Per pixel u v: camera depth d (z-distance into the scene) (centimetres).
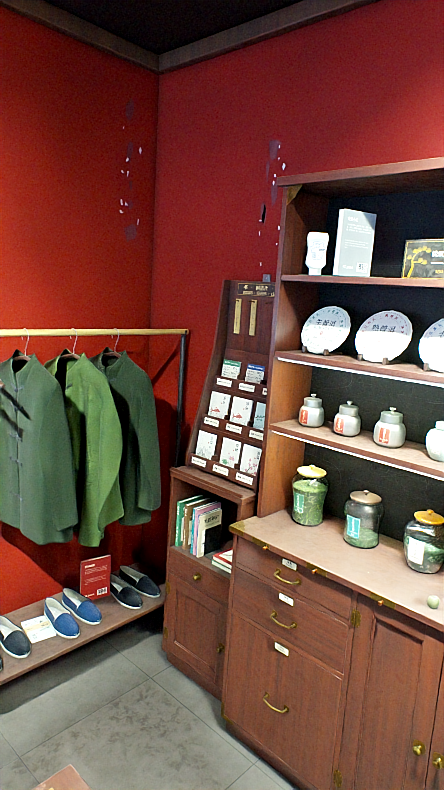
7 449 216.0
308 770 185.8
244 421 228.6
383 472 197.9
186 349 265.7
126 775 194.1
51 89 225.2
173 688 236.7
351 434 189.0
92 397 207.0
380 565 177.1
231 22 219.7
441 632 148.9
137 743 207.6
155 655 256.9
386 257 189.8
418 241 165.8
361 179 166.9
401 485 193.6
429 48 175.0
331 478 213.5
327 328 193.5
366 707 168.4
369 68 189.2
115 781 191.6
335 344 189.4
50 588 267.2
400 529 195.4
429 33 174.6
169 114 259.0
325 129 202.8
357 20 190.7
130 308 272.4
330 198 201.6
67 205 238.8
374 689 165.9
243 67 226.4
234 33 222.4
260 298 229.1
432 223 177.9
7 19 208.8
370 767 169.5
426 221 179.2
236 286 237.7
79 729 212.4
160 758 201.8
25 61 216.0
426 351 167.8
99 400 207.7
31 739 206.6
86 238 248.1
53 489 190.3
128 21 224.8
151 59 251.6
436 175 156.0
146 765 198.5
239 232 235.8
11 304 228.3
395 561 180.5
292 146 213.4
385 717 164.2
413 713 157.3
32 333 202.5
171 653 246.3
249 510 212.4
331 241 204.1
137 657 254.7
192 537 234.0
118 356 229.4
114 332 228.7
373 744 167.9
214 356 240.7
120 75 246.6
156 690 234.9
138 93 254.8
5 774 191.8
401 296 187.3
